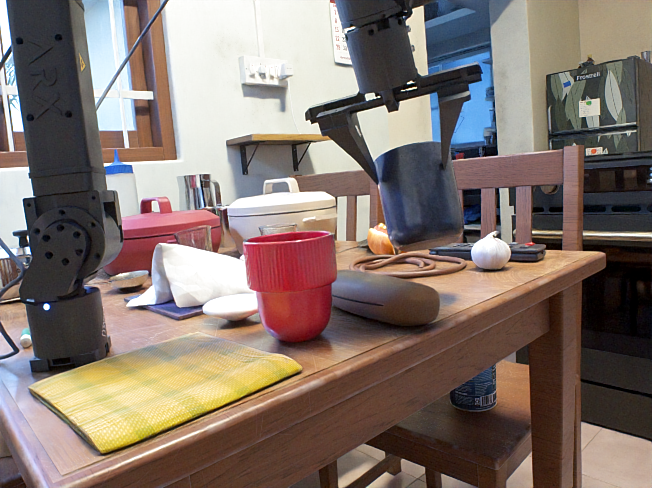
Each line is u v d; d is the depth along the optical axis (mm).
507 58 3235
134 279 706
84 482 237
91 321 408
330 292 424
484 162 1131
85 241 380
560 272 609
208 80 1614
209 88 1618
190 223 862
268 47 1769
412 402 491
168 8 1511
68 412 303
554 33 3371
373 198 1359
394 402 472
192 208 1372
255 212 939
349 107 468
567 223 1001
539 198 1644
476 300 508
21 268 396
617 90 2850
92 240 389
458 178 1184
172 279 562
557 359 705
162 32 1532
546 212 1645
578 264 648
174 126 1568
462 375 552
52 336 391
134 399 314
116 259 843
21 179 1261
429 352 423
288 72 1724
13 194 1250
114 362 384
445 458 814
